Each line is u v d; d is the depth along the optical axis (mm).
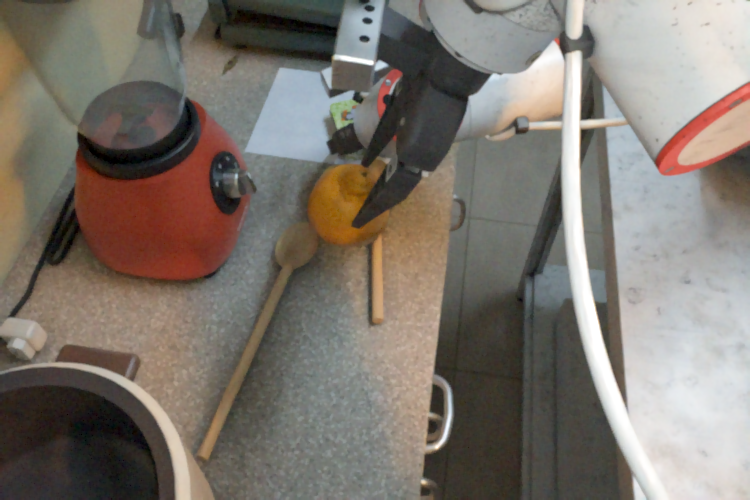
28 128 800
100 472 582
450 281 1787
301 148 893
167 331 731
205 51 1015
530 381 1467
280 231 811
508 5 303
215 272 775
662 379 745
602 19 283
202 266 742
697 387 739
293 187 853
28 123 799
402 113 438
